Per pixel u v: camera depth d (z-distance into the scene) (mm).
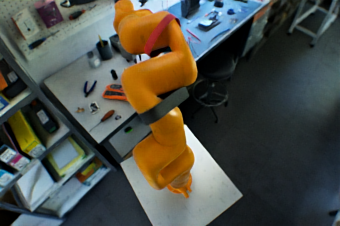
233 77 2207
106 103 897
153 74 373
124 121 834
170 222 717
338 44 2604
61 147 1177
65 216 1396
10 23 703
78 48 1084
